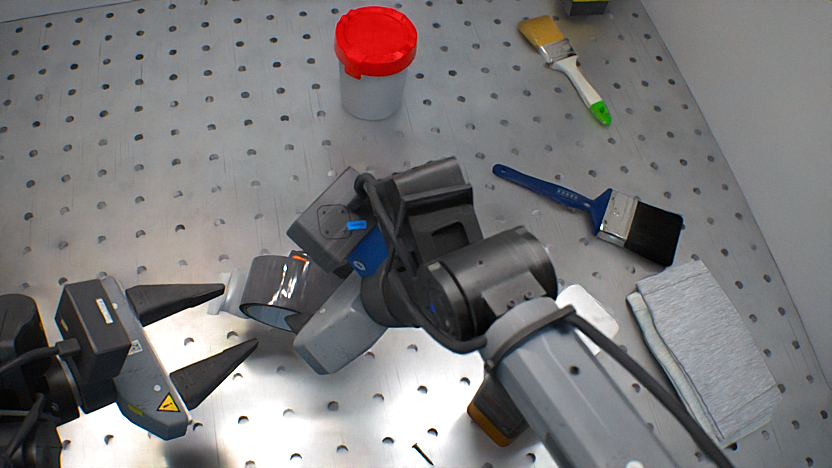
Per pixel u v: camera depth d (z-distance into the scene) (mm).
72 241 844
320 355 558
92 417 739
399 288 480
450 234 486
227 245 870
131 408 557
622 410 372
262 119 974
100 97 962
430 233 473
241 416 767
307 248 536
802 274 902
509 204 951
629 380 843
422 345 835
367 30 908
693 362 836
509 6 1152
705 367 838
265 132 963
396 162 964
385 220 480
